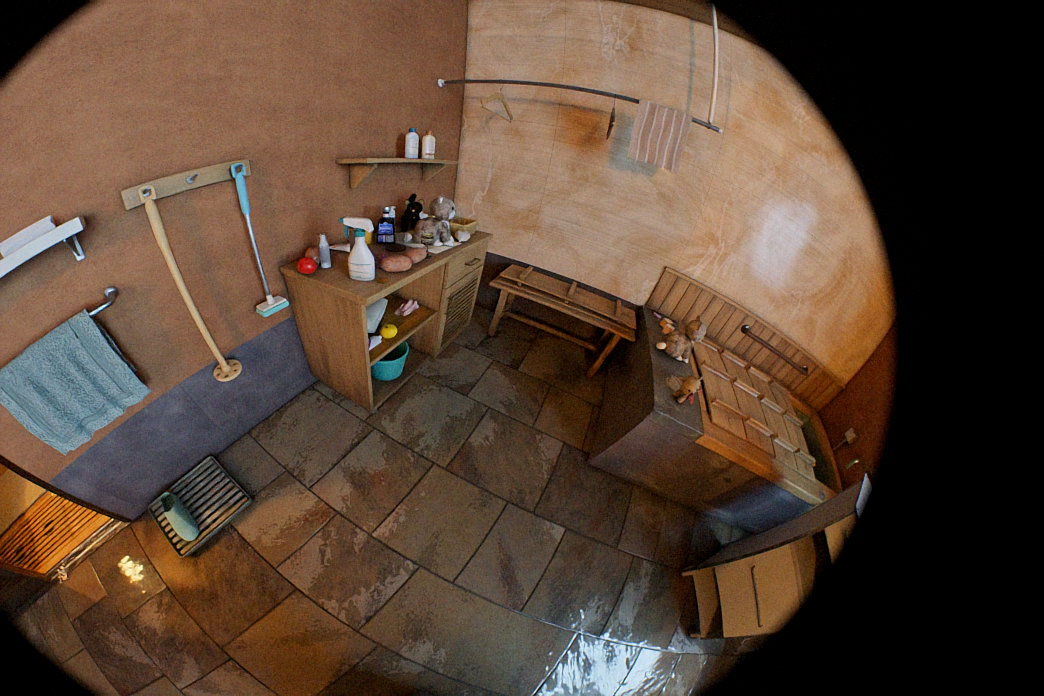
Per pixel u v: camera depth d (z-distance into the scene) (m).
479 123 1.224
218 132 0.494
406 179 1.223
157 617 0.400
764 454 0.453
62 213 0.288
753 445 0.502
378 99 0.797
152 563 0.591
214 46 0.282
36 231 0.222
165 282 0.622
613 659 0.293
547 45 0.645
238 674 0.306
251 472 1.025
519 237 1.594
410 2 0.462
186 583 0.571
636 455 0.861
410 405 1.363
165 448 0.815
